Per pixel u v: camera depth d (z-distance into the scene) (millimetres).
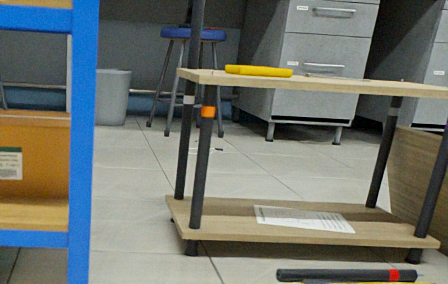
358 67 2424
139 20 2947
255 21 2774
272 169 1969
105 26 3021
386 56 2784
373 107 2896
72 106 738
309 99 2469
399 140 1245
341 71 2427
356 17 2339
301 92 2454
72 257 829
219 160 2070
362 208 1305
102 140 2328
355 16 2337
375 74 2887
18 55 3056
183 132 1213
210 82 943
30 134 892
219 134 2603
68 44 2349
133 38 3055
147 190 1572
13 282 927
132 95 3180
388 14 2779
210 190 1618
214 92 969
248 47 2884
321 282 952
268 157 2192
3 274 956
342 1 2311
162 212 1374
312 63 2406
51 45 3045
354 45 2385
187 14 2501
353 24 2350
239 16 2967
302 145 2541
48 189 933
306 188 1721
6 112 1015
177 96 3197
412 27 2565
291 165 2063
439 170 1054
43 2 688
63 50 3059
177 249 1129
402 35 2646
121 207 1392
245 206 1257
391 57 2737
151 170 1828
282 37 2372
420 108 2515
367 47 2392
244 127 3017
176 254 1102
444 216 1151
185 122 1204
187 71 1061
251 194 1603
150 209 1392
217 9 2947
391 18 2750
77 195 789
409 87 985
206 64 3134
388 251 1198
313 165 2091
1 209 862
